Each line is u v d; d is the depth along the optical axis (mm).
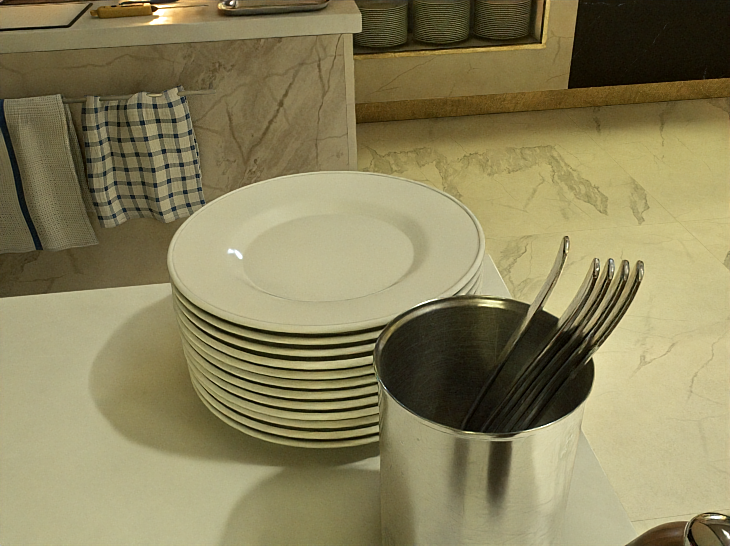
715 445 1655
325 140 1643
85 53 1476
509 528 321
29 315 600
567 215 2620
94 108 1475
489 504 311
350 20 1508
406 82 3391
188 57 1506
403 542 352
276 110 1591
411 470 319
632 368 1892
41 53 1465
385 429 330
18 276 1728
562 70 3457
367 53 3310
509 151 3132
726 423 1714
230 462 456
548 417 378
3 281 1730
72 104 1528
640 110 3516
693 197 2714
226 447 467
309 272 467
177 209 1611
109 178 1562
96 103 1474
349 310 410
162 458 460
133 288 631
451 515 319
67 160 1520
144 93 1483
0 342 569
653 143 3164
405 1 3364
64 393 516
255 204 529
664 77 3543
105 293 625
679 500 1526
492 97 3489
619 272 288
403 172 2976
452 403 406
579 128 3337
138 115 1485
